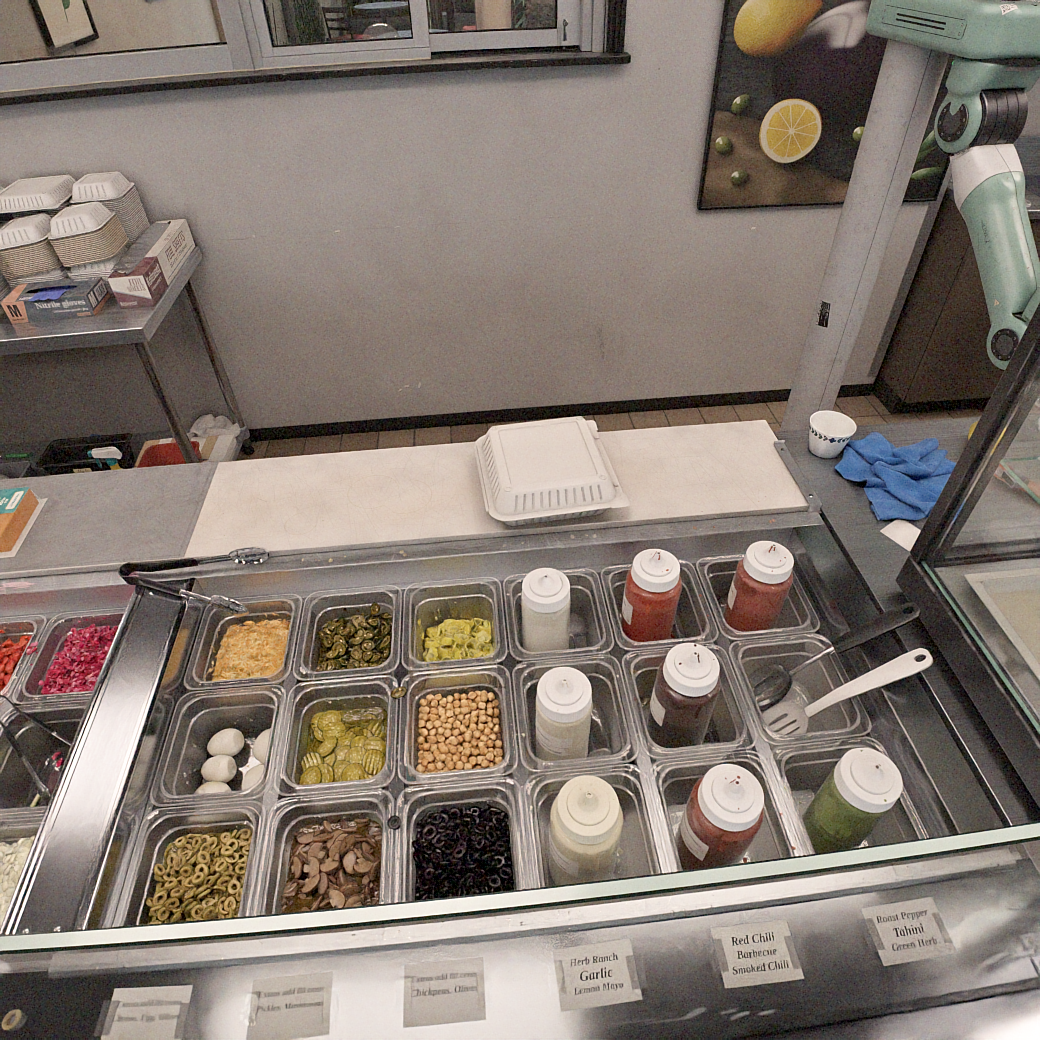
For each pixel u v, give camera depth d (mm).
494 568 1135
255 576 1094
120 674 950
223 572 1091
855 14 1992
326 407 2816
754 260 2546
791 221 2453
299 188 2218
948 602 917
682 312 2670
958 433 1314
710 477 1211
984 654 853
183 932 268
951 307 2507
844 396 3028
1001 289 1167
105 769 844
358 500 1189
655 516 1141
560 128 2169
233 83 1933
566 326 2666
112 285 1894
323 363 2674
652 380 2879
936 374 2718
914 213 2469
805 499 1163
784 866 282
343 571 1105
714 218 2421
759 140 2227
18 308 1873
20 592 1068
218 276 2392
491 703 997
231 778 969
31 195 1931
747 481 1201
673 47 2037
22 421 2712
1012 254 1148
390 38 1986
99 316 1913
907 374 2780
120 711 906
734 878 279
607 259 2492
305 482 1229
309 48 1975
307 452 2829
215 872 828
